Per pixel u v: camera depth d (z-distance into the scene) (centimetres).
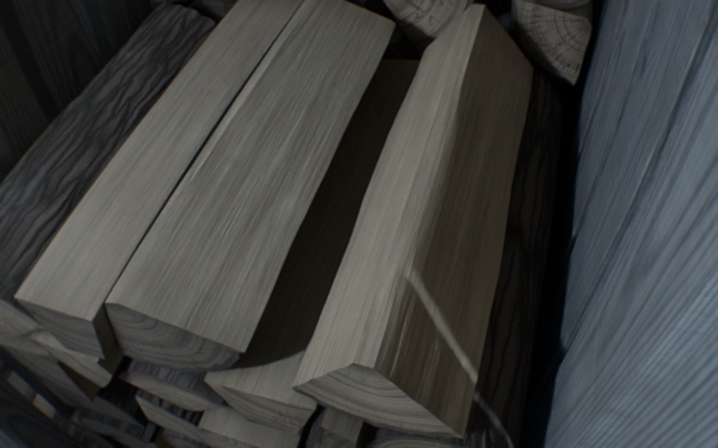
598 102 52.2
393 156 48.2
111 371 44.6
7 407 61.2
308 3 59.2
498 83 51.5
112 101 55.2
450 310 37.7
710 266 18.4
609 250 36.3
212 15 70.3
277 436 45.4
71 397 61.1
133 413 59.6
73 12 60.0
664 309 22.4
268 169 45.9
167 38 61.7
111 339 43.4
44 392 68.7
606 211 39.1
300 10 58.7
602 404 28.6
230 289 39.6
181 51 61.7
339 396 36.5
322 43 55.8
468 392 36.6
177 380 44.1
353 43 57.0
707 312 20.0
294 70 52.7
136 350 42.9
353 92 53.1
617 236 35.1
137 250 40.1
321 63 54.3
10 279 43.3
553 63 62.2
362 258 41.0
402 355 33.6
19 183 47.9
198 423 50.7
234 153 46.0
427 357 35.0
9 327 47.8
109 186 46.2
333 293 41.9
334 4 59.7
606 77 49.7
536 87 59.3
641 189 31.7
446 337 36.7
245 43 58.1
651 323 23.7
